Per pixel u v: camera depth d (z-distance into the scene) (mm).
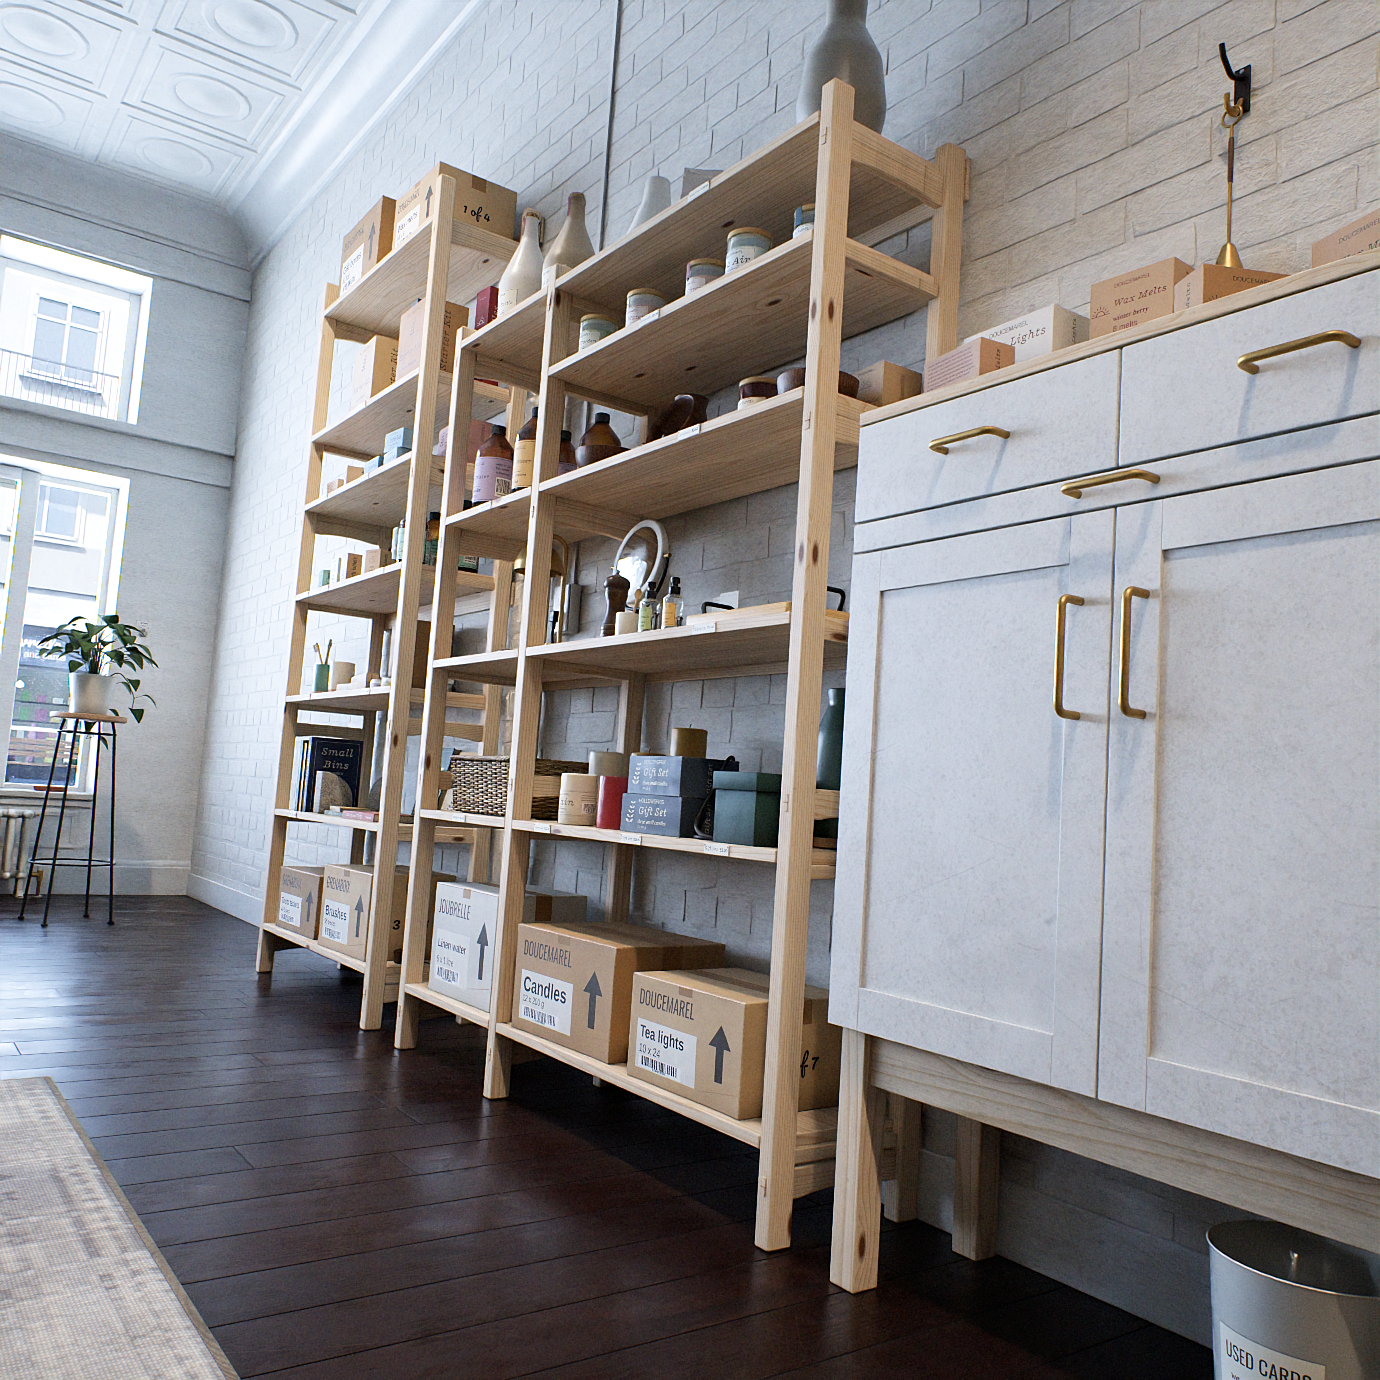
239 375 5813
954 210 1916
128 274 5561
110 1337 1243
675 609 2041
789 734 1688
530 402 3180
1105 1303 1516
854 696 1573
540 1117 2200
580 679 2780
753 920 2189
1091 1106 1259
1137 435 1262
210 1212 1623
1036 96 1847
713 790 1978
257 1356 1233
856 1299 1477
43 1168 1738
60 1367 1175
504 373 2900
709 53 2639
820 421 1723
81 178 5331
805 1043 1795
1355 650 1060
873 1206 1518
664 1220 1708
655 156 2786
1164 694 1209
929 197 1895
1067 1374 1314
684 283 2386
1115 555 1275
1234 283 1309
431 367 3014
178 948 3929
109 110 4829
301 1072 2413
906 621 1517
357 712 3779
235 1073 2370
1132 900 1207
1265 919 1099
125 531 5480
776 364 2285
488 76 3672
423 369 3004
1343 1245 1191
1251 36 1557
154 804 5510
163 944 3994
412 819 3113
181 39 4336
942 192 1914
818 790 1705
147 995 3103
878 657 1551
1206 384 1203
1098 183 1732
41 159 5210
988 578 1414
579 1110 2266
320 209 5015
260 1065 2447
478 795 2578
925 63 2062
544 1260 1535
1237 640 1151
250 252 5783
